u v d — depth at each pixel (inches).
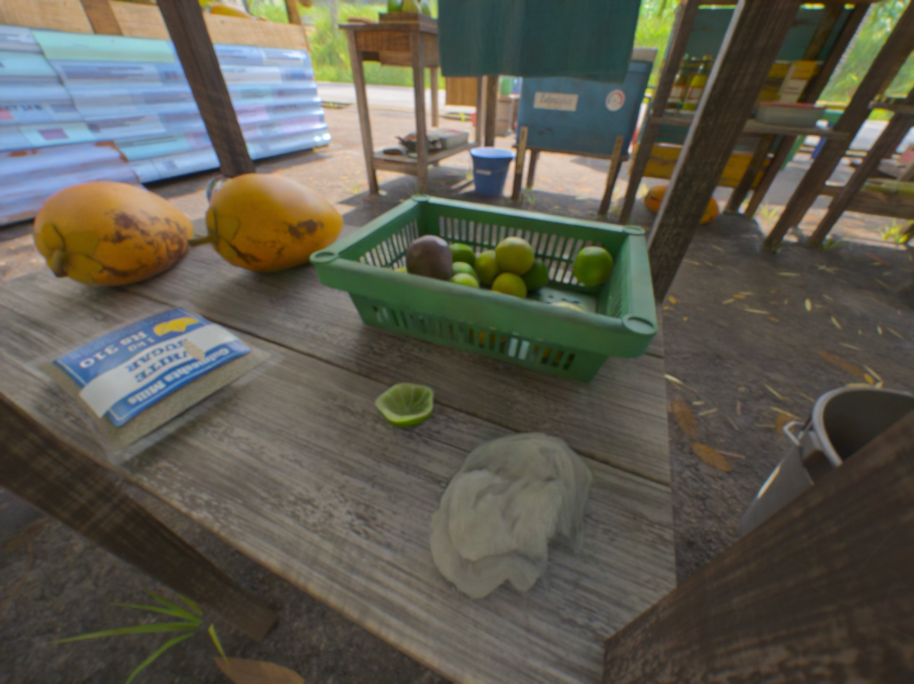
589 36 17.09
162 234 18.97
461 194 80.02
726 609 4.11
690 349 37.38
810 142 154.40
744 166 72.09
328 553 9.26
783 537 3.56
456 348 16.18
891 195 57.01
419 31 56.95
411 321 17.60
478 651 7.81
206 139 80.65
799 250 60.73
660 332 17.83
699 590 4.77
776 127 52.27
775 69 62.67
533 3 17.10
